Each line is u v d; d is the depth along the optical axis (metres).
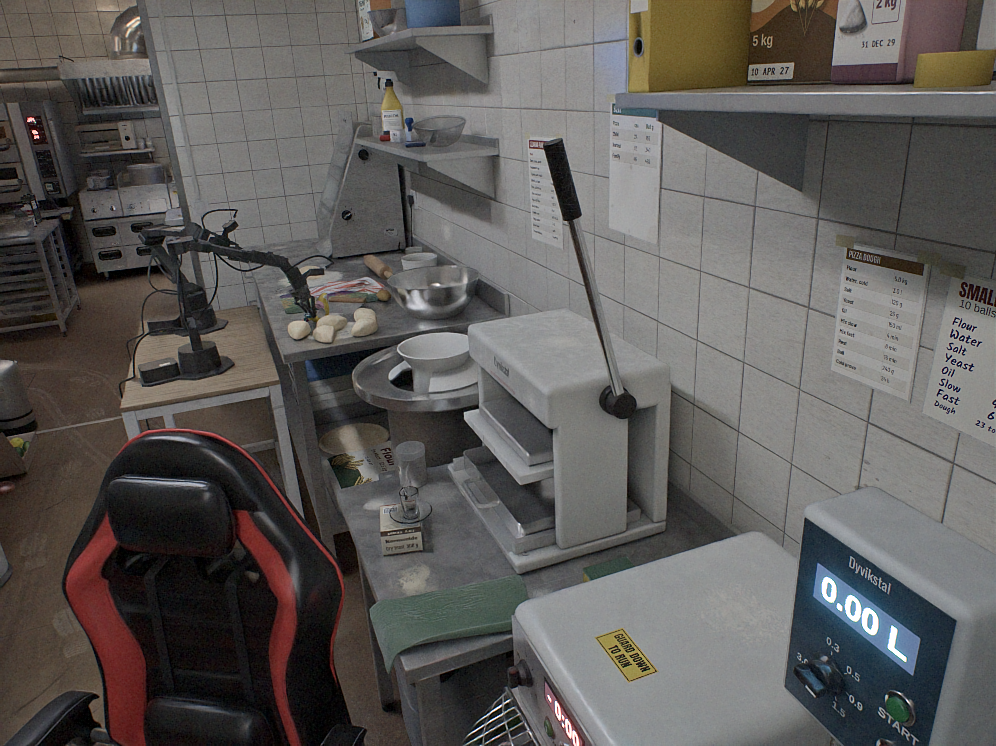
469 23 2.389
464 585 1.490
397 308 2.721
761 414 1.406
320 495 2.547
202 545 1.209
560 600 1.200
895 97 0.667
